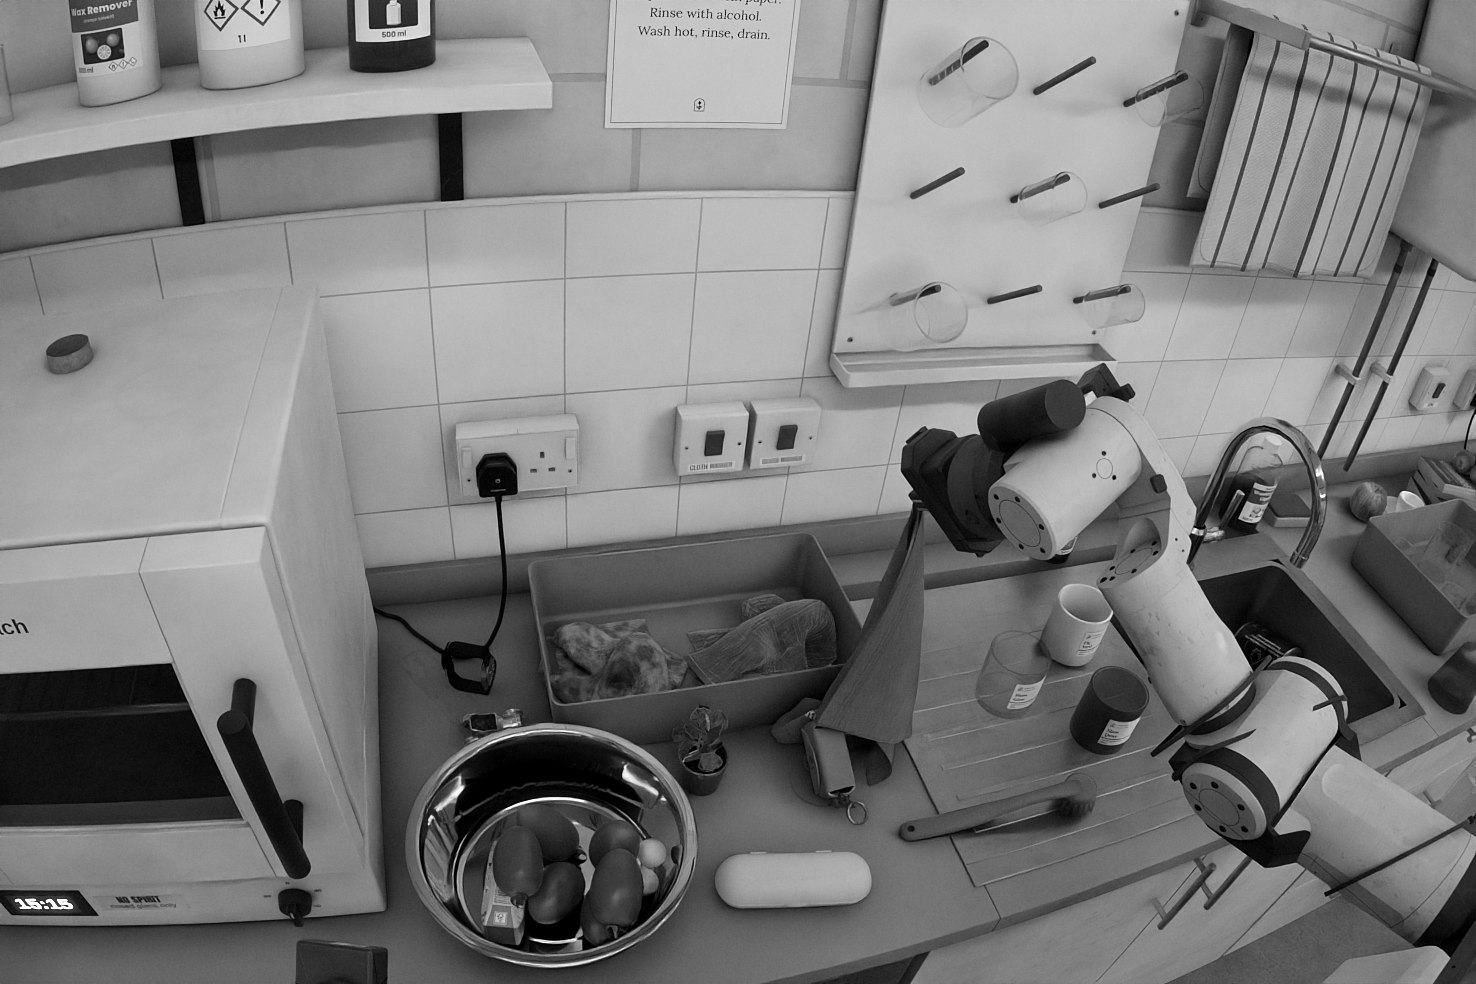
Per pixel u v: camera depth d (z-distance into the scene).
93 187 0.806
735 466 1.201
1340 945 1.730
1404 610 1.330
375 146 0.881
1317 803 0.553
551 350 1.071
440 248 0.960
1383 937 1.734
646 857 0.892
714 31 0.900
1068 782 1.012
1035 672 1.207
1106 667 1.219
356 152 0.878
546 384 1.096
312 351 0.816
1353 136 1.065
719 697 1.044
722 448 1.173
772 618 1.184
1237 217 1.100
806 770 1.061
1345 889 0.535
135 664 0.572
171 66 0.760
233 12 0.627
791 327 1.138
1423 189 1.143
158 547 0.550
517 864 0.826
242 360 0.739
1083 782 1.014
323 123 0.850
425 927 0.852
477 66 0.730
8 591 0.508
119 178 0.811
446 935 0.848
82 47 0.608
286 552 0.627
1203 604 0.613
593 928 0.825
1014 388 1.292
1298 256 1.153
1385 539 1.364
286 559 0.624
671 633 1.219
